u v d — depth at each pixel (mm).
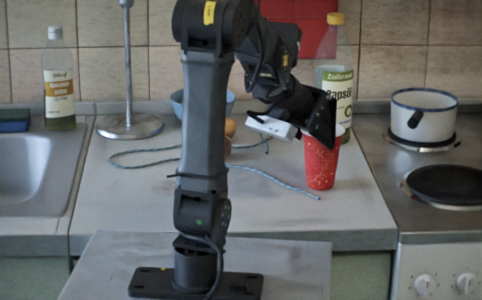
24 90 2113
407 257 1636
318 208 1699
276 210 1690
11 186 2068
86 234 1595
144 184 1788
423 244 1630
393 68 2151
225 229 1359
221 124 1319
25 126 2033
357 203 1720
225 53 1285
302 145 1980
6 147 2038
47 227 1614
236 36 1280
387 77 2158
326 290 1388
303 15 2036
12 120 2024
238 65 2125
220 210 1331
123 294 1370
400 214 1679
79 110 2130
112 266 1447
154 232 1605
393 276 1676
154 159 1901
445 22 2119
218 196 1342
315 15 2038
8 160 2048
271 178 1813
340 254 1664
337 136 1721
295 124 1650
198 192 1328
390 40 2127
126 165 1871
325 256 1486
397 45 2134
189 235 1355
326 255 1489
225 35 1266
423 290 1642
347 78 1929
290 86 1604
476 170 1838
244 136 2025
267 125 1628
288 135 1605
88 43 2085
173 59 2111
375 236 1631
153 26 2081
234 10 1262
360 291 1691
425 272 1649
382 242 1636
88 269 1436
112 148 1953
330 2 2030
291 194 1754
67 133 2031
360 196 1748
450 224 1643
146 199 1726
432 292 1665
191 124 1312
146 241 1525
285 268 1449
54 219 1643
